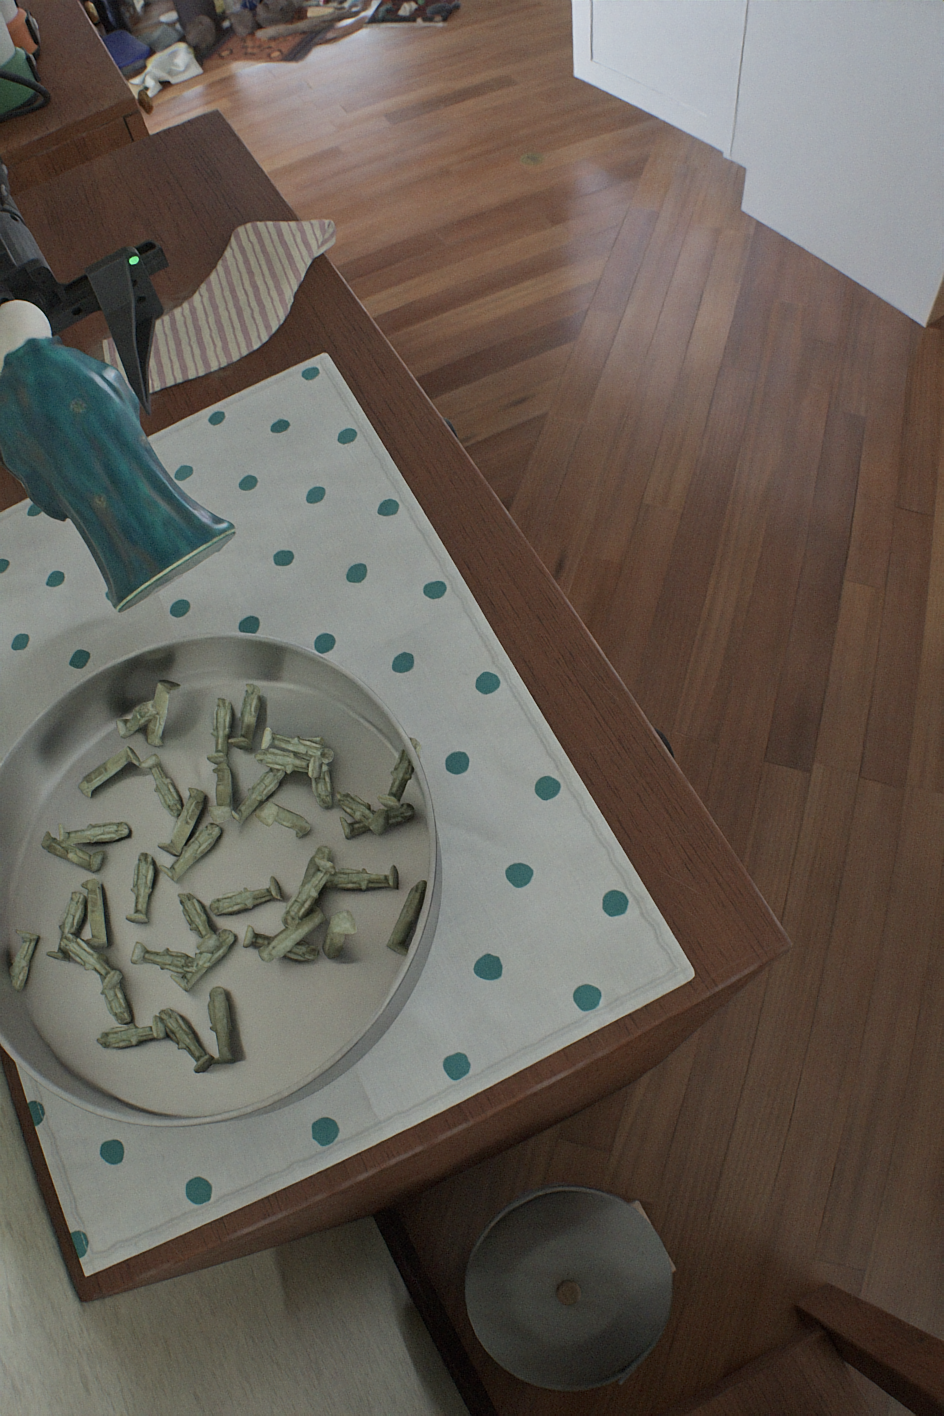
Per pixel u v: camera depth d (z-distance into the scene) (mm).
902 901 1283
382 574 571
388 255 2003
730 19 1632
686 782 496
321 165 2209
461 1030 449
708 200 2009
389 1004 424
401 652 546
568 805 496
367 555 579
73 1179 429
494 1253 918
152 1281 458
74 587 591
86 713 519
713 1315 1070
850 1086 1180
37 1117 444
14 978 469
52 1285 394
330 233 735
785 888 1310
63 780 528
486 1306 894
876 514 1578
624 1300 879
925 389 1700
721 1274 1092
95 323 715
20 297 440
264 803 510
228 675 542
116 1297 443
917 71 1395
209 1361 496
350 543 584
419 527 585
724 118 1835
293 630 559
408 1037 450
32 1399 330
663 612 1526
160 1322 471
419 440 618
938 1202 1099
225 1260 568
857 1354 820
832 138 1644
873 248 1752
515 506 1648
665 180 2056
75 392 394
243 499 609
